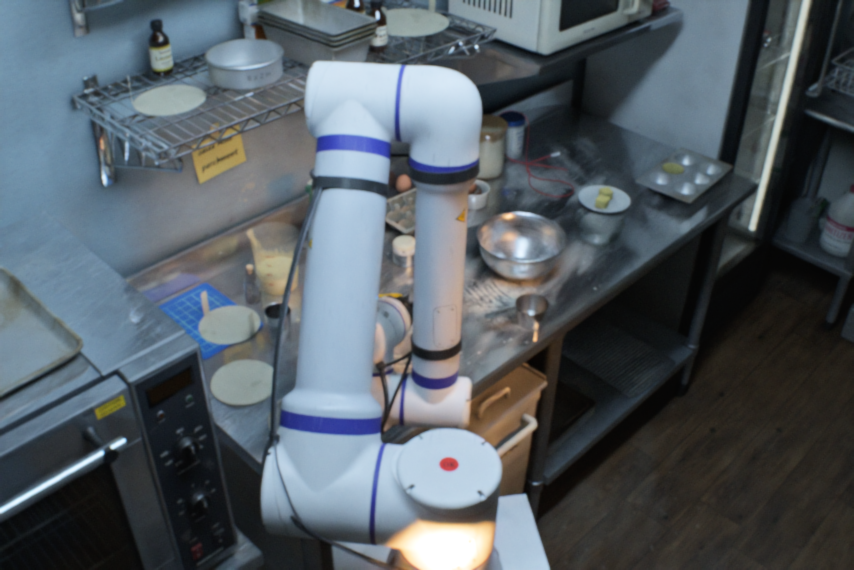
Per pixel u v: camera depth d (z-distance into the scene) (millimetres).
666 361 2985
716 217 2515
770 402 3169
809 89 3289
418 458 1311
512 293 2177
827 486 2836
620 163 2738
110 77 1811
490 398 2109
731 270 3256
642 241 2379
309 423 1297
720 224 2749
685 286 3139
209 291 2158
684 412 3126
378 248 1360
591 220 2461
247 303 2128
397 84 1332
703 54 2696
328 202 1334
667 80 2833
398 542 1304
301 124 2268
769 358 3370
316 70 1351
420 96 1326
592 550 2635
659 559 2606
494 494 1279
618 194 2556
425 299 1511
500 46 2278
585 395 2770
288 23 1832
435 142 1355
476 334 2048
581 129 2925
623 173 2686
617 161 2748
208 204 2160
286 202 2352
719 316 3403
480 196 2465
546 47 2182
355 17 1860
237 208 2235
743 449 2977
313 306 1333
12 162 1729
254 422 1804
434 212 1427
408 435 1792
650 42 2817
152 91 1759
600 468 2907
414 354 1581
